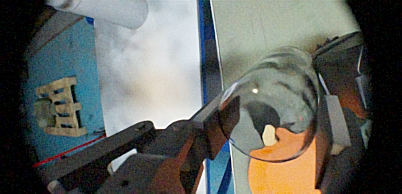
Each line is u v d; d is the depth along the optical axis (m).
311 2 0.214
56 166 0.052
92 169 0.053
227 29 0.269
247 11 0.252
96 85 1.803
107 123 0.500
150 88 0.413
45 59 2.254
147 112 0.429
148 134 0.065
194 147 0.061
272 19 0.240
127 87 0.443
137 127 0.066
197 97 0.367
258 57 0.258
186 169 0.064
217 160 1.360
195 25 0.342
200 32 0.362
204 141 0.067
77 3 0.234
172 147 0.052
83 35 1.781
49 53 2.174
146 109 0.429
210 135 0.068
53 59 2.138
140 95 0.429
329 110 0.053
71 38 1.886
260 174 0.277
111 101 0.477
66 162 0.053
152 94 0.414
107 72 0.465
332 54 0.132
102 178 0.056
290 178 0.262
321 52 0.157
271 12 0.239
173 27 0.363
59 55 2.053
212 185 1.418
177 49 0.367
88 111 1.942
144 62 0.408
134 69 0.424
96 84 1.801
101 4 0.269
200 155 0.065
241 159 0.295
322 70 0.152
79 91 1.959
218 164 1.363
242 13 0.256
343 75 0.119
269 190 0.278
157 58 0.391
